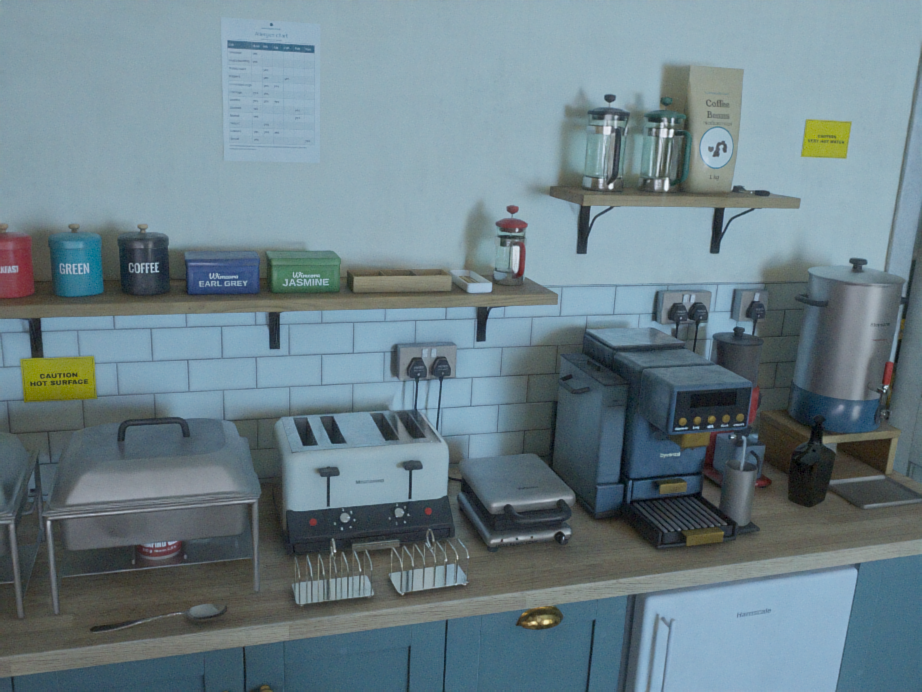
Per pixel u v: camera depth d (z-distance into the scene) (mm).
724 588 1915
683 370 1945
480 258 2187
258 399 2106
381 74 1997
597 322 2326
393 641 1728
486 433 2315
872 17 2337
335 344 2127
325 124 1990
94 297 1768
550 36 2090
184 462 1616
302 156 1991
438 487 1927
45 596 1642
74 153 1852
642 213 2288
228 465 1633
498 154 2130
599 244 2275
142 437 1701
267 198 1995
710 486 2275
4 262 1705
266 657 1653
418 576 1756
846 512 2160
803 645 2027
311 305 1847
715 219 2348
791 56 2296
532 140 2146
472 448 2314
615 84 2171
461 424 2286
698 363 2007
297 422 2022
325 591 1686
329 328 2112
